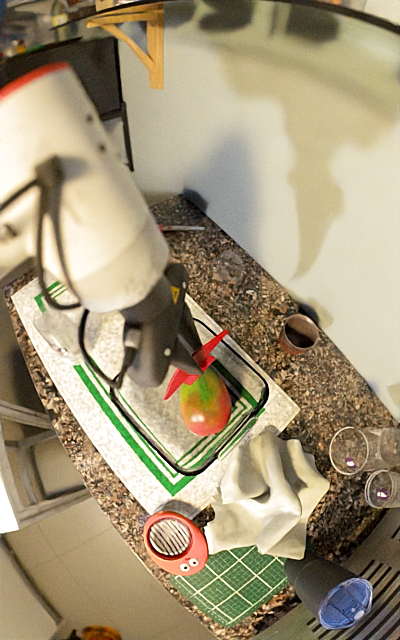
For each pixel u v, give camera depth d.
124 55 0.509
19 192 0.078
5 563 0.717
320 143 0.324
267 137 0.394
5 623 0.407
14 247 0.113
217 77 0.374
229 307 0.578
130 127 0.756
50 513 0.572
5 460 0.508
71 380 0.475
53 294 0.557
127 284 0.153
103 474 0.408
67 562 0.887
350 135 0.276
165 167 0.739
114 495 0.393
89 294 0.151
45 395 0.460
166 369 0.215
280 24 0.215
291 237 0.502
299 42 0.222
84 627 0.700
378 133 0.242
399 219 0.292
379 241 0.341
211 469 0.426
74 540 0.953
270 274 0.630
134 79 0.559
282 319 0.574
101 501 0.385
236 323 0.562
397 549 0.259
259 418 0.472
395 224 0.302
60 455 1.145
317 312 0.558
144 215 0.146
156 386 0.210
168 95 0.510
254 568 0.345
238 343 0.541
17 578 0.702
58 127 0.082
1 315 1.460
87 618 0.737
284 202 0.462
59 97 0.075
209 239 0.665
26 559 0.846
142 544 0.357
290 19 0.198
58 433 0.431
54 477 1.089
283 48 0.246
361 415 0.486
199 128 0.513
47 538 0.931
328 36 0.187
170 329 0.223
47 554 0.888
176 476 0.416
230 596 0.316
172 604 0.844
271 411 0.479
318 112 0.289
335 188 0.354
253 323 0.565
